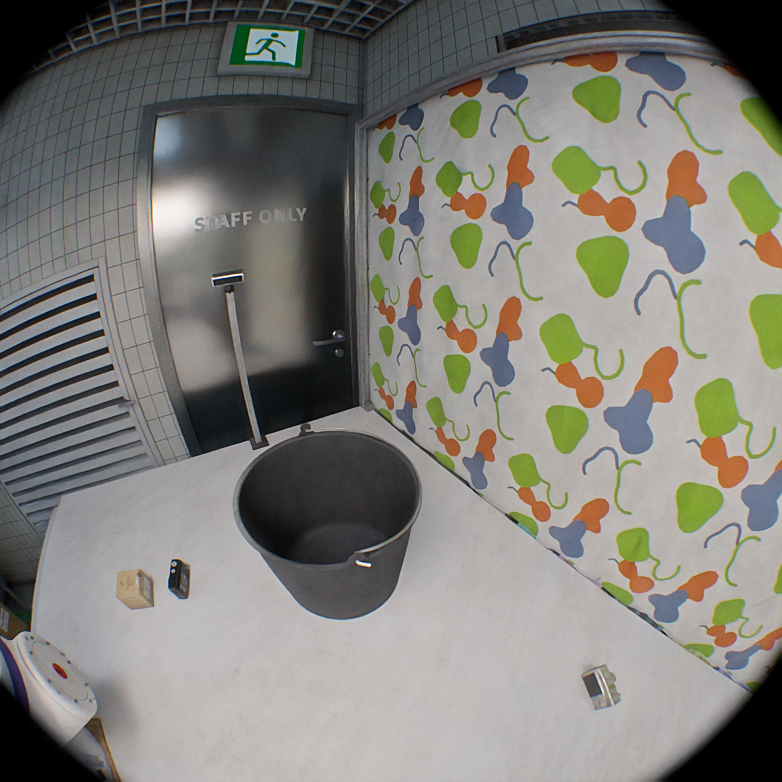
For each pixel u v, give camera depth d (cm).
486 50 38.5
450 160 53.0
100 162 46.2
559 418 50.8
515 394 58.1
